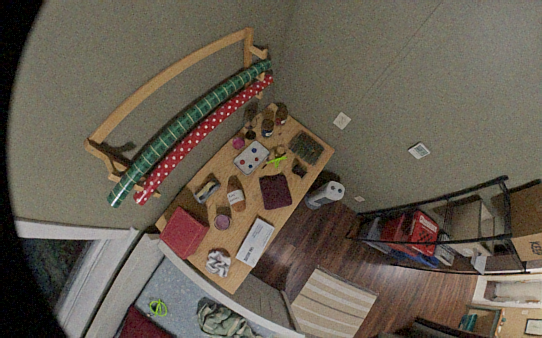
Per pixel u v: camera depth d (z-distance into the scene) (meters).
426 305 1.523
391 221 1.301
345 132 0.983
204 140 0.700
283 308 0.867
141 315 0.352
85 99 0.122
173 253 0.560
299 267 1.382
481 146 0.540
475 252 0.559
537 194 0.358
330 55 0.669
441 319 1.451
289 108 1.101
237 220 0.767
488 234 0.640
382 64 0.581
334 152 1.193
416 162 0.837
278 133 1.053
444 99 0.530
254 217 0.805
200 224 0.590
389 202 1.285
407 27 0.429
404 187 1.044
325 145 1.136
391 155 0.909
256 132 1.003
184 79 0.391
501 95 0.367
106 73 0.149
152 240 0.484
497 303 1.225
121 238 0.341
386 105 0.707
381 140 0.873
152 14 0.172
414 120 0.676
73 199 0.128
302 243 1.495
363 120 0.844
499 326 0.819
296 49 0.728
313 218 1.638
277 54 0.771
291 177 0.966
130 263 0.366
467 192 0.713
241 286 0.832
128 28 0.143
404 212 1.274
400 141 0.804
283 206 0.847
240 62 0.581
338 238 1.629
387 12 0.425
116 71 0.172
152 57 0.245
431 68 0.483
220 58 0.472
